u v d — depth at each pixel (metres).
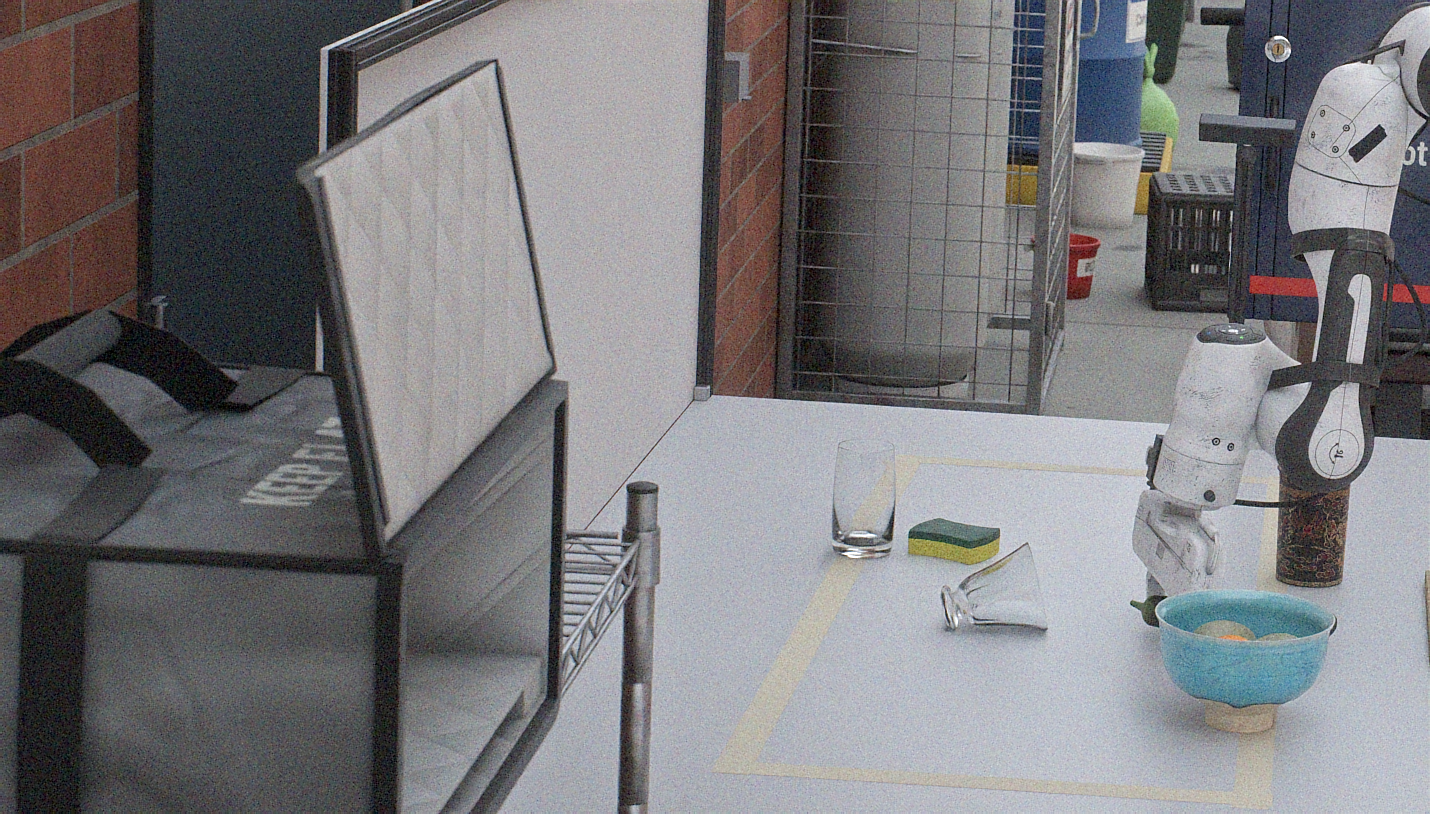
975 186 7.854
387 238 2.050
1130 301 9.331
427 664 2.408
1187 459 3.753
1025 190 10.592
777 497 4.294
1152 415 8.069
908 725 3.482
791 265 7.709
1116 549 4.165
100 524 2.006
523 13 3.627
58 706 1.971
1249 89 5.125
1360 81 3.714
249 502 2.091
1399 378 5.481
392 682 1.973
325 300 1.940
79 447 2.106
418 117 2.165
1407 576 4.134
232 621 1.974
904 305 7.809
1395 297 5.181
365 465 1.956
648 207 4.361
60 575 1.965
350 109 2.939
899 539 4.145
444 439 2.114
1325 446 3.702
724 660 3.647
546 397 2.360
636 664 2.921
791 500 4.285
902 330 7.818
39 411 2.108
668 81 4.441
